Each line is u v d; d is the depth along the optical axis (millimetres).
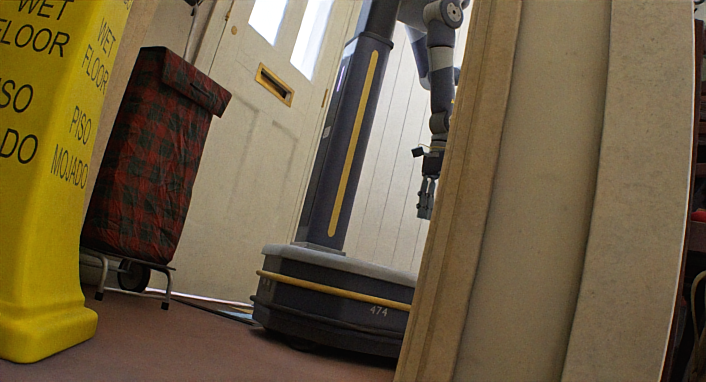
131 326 1010
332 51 2672
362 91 1562
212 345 1071
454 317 677
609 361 583
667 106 632
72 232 732
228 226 2120
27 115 609
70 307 711
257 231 2329
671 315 569
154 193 1382
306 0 2390
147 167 1348
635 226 613
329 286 1340
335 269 1356
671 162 614
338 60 2738
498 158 728
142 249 1371
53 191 638
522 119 729
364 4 1701
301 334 1345
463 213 709
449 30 1451
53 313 639
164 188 1411
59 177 653
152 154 1361
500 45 752
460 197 719
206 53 1847
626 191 628
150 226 1384
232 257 2168
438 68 1449
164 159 1401
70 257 728
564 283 652
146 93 1338
